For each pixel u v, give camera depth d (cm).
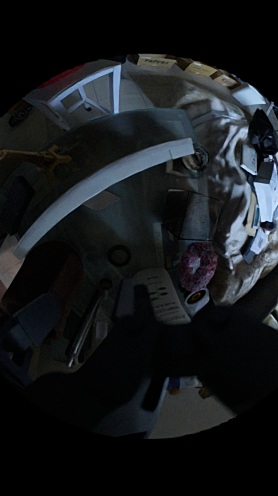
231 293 84.1
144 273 27.4
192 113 36.8
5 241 73.7
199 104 28.0
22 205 11.7
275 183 36.0
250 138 33.5
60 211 6.9
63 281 10.7
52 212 6.6
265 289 96.1
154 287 23.4
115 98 23.1
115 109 33.4
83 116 45.7
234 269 79.3
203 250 21.1
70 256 14.3
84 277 27.8
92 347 114.6
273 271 107.0
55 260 14.5
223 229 68.8
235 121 25.6
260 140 26.5
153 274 26.7
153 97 44.3
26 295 8.0
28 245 7.2
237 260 82.7
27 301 7.6
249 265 86.5
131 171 6.8
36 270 11.4
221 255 82.0
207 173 60.3
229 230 65.2
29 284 9.3
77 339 15.4
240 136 31.3
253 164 36.9
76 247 22.4
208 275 20.6
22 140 32.5
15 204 10.9
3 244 73.8
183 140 5.9
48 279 12.0
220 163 48.7
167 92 39.9
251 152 33.7
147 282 24.8
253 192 54.0
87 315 21.4
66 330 88.7
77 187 6.3
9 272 91.5
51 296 6.1
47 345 107.4
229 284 80.7
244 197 49.5
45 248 14.7
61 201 6.4
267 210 53.3
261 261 84.9
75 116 43.1
